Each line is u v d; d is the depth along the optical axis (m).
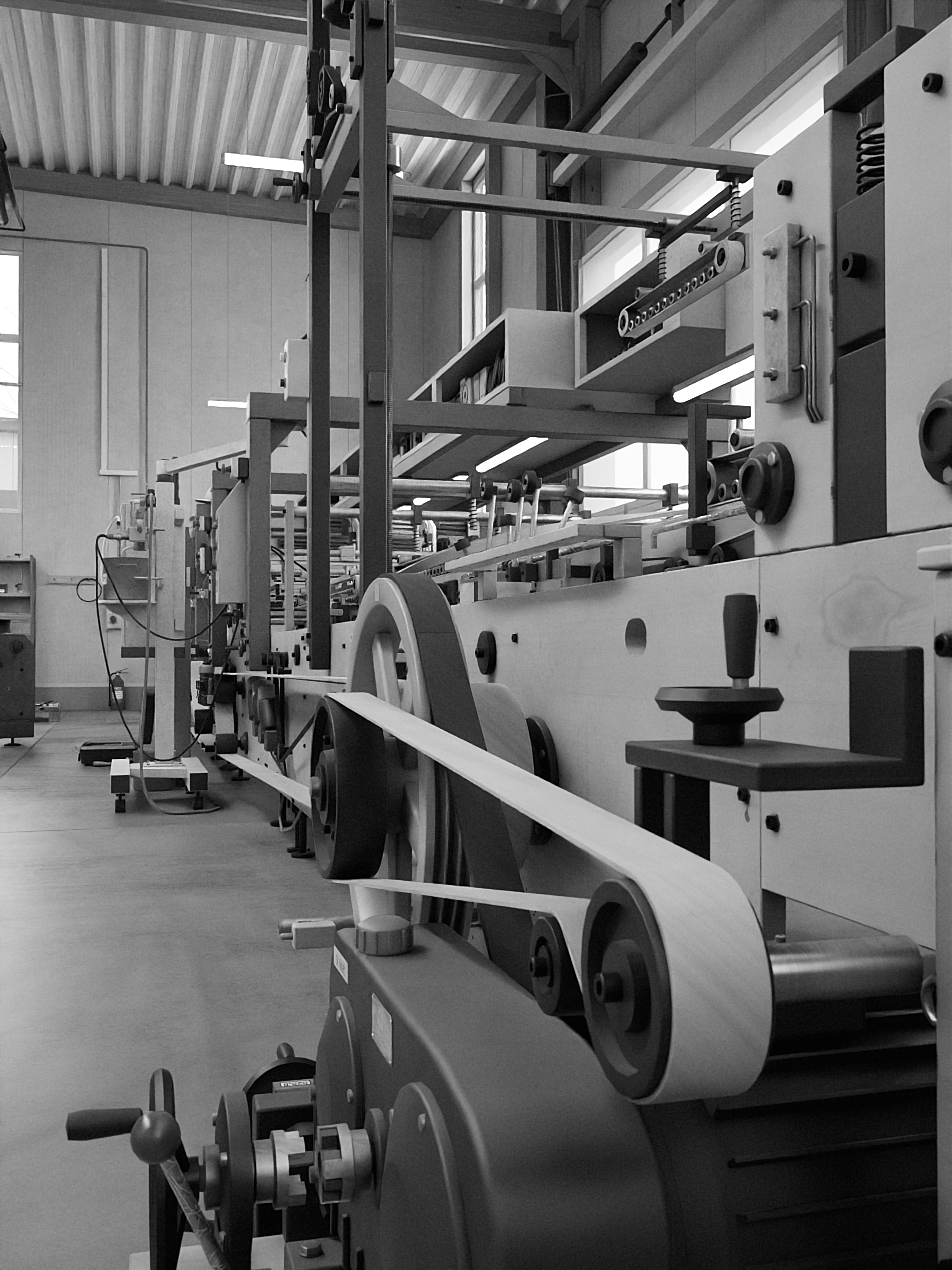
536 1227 0.685
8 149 14.812
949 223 0.828
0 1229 1.428
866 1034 0.877
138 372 15.555
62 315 15.319
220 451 5.572
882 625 0.900
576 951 0.714
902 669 0.661
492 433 4.961
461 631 2.023
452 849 1.359
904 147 0.876
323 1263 1.112
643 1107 0.770
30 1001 2.373
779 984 0.641
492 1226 0.681
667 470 8.901
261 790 6.106
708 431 5.138
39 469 15.222
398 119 2.845
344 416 4.726
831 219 0.969
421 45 10.869
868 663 0.690
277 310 16.037
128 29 11.902
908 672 0.660
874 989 0.659
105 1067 1.991
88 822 4.935
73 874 3.756
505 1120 0.726
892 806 0.888
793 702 1.019
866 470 0.925
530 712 1.678
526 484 2.697
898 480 0.882
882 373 0.906
